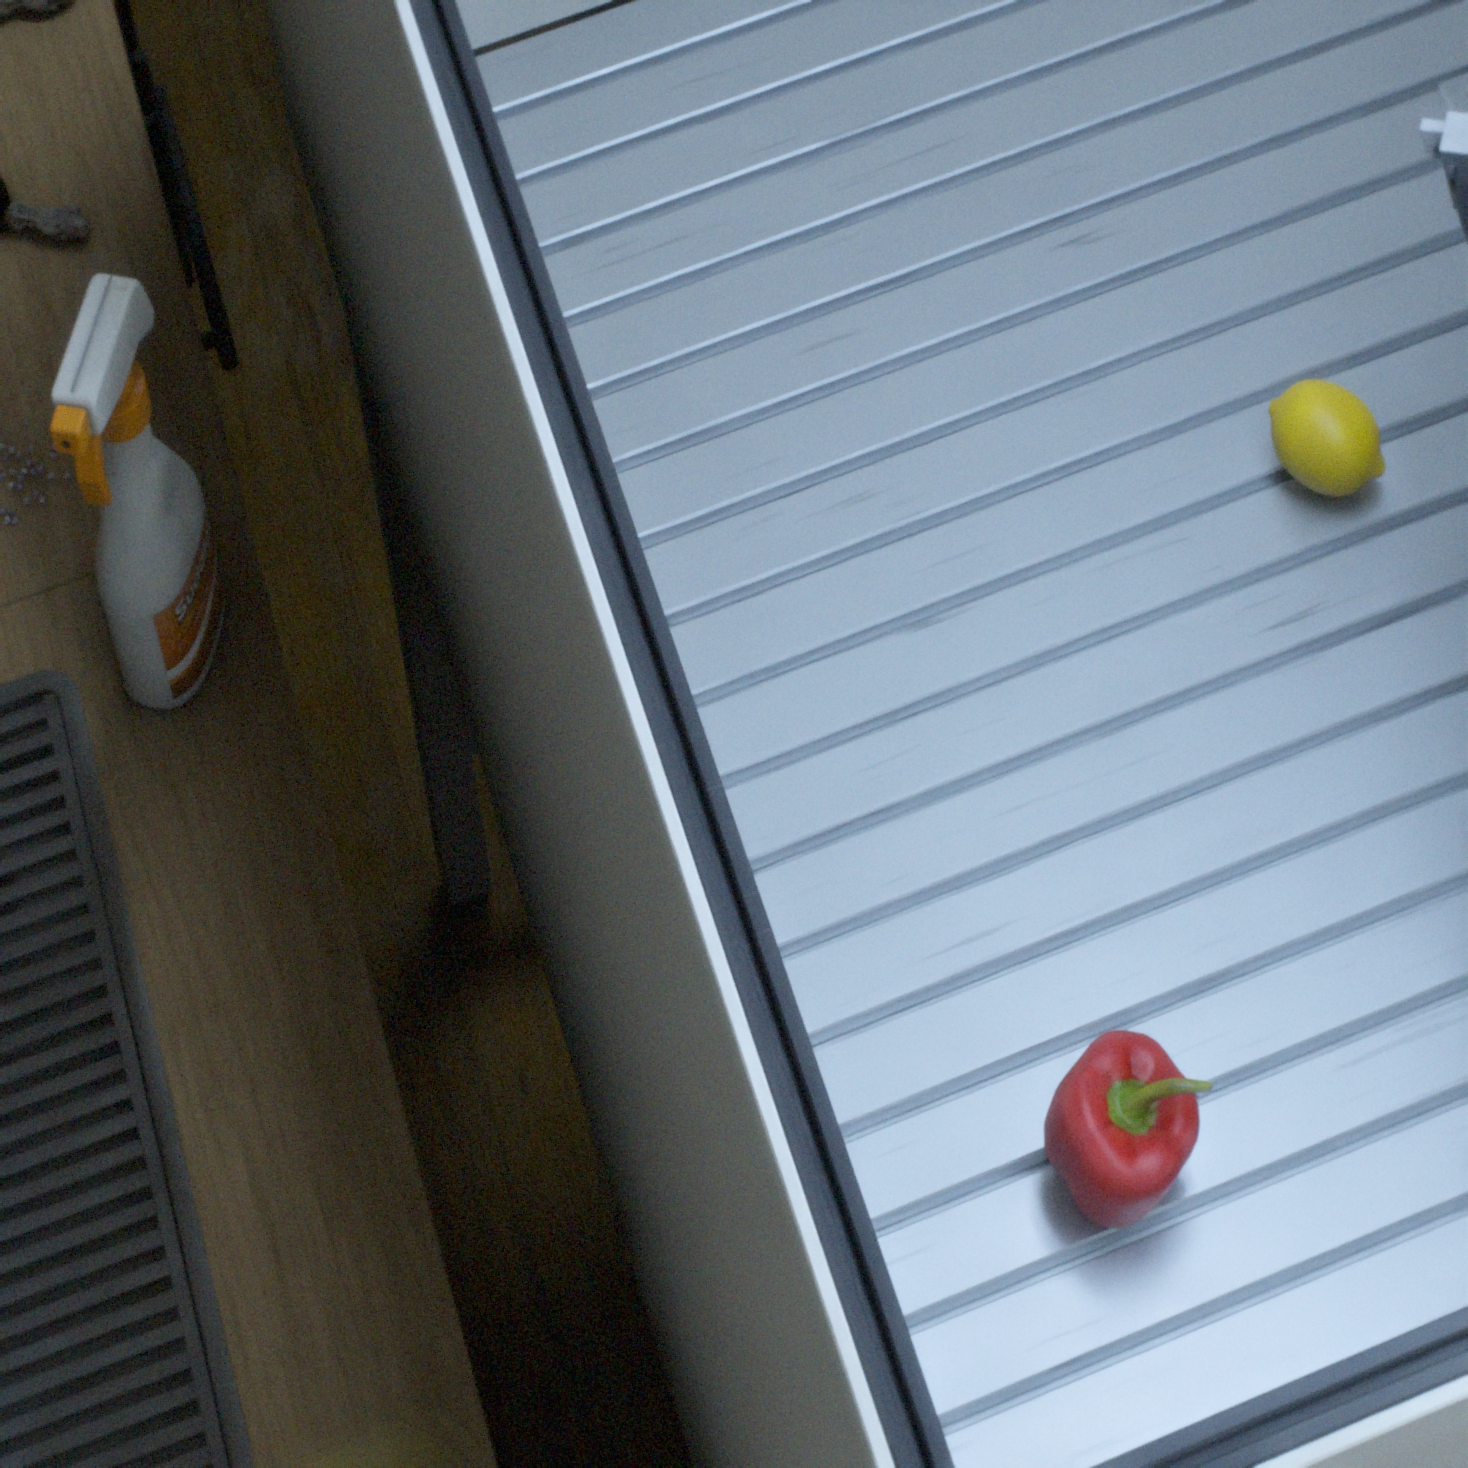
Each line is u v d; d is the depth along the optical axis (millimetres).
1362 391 2153
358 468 3124
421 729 2709
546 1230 2762
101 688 1911
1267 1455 1194
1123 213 2228
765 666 2079
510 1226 2765
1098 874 2000
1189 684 2058
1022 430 2151
